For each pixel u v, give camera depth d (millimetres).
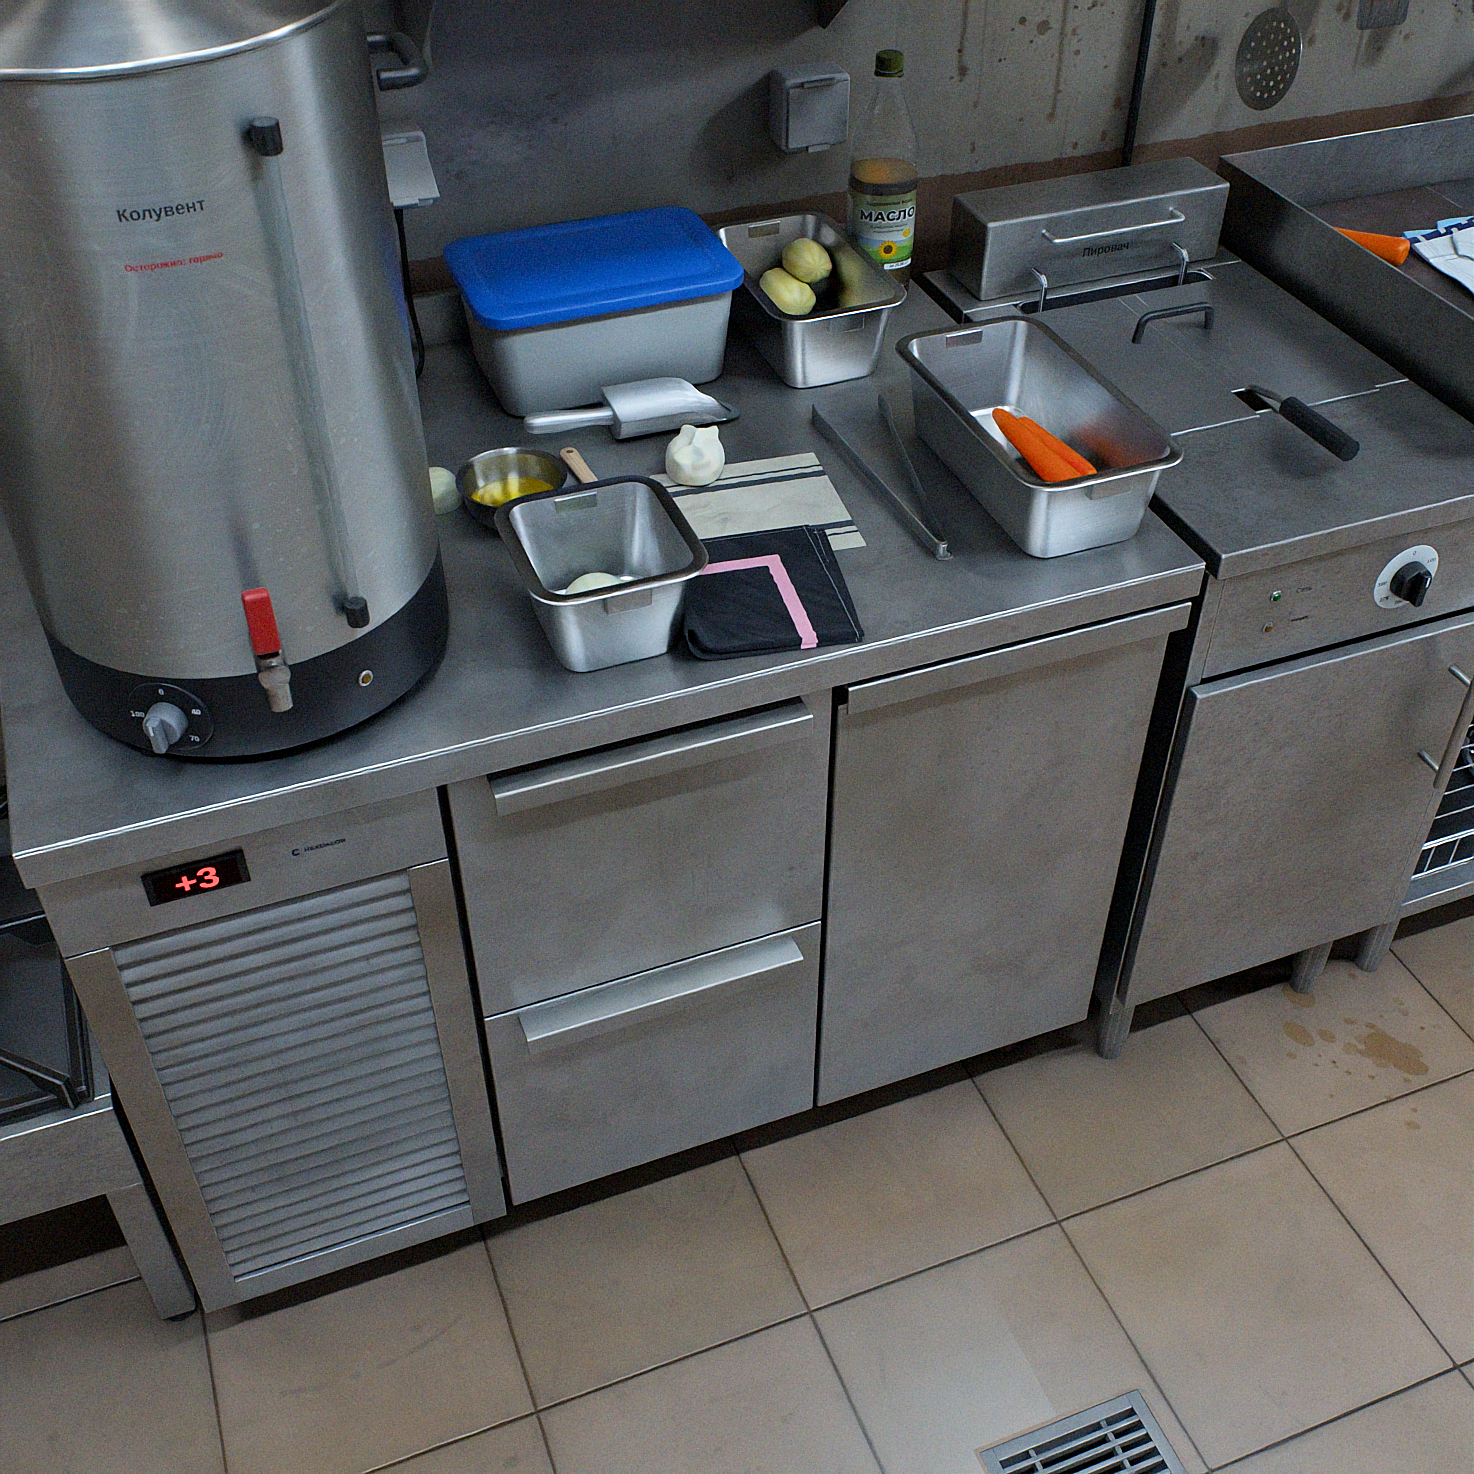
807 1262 1969
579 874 1576
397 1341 1892
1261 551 1622
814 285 2002
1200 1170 2068
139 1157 1744
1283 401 1766
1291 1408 1835
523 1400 1839
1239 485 1703
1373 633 1886
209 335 1120
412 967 1585
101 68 990
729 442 1764
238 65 1033
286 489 1218
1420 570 1727
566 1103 1790
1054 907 1902
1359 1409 1834
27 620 1522
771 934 1745
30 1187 1674
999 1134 2108
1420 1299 1935
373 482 1280
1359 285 1945
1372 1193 2044
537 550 1522
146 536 1208
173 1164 1620
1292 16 2019
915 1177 2059
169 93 1017
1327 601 1728
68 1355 1877
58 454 1172
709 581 1565
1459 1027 2242
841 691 1581
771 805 1616
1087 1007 2064
